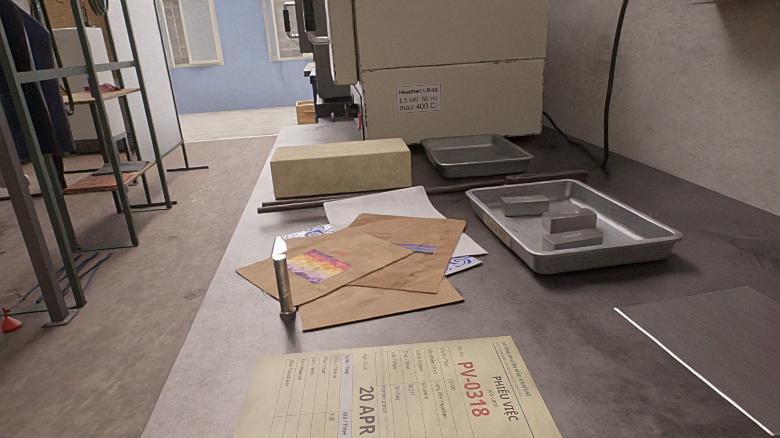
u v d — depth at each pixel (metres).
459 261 0.560
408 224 0.672
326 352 0.416
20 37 2.071
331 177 0.830
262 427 0.339
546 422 0.328
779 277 0.491
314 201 0.741
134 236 2.861
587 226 0.620
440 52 1.052
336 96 2.046
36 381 1.732
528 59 1.082
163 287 2.359
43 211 3.631
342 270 0.550
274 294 0.515
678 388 0.352
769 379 0.355
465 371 0.382
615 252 0.519
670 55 0.811
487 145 1.092
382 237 0.634
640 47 0.885
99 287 2.399
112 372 1.756
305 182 0.828
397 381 0.376
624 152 0.965
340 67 1.084
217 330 0.459
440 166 0.889
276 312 0.483
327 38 1.093
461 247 0.595
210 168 4.606
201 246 2.817
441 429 0.328
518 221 0.662
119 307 2.199
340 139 1.293
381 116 1.081
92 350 1.893
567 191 0.736
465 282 0.518
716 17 0.709
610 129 1.006
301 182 0.828
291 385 0.378
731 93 0.696
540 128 1.135
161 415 0.356
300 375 0.389
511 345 0.410
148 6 3.962
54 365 1.816
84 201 3.816
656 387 0.354
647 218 0.575
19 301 2.309
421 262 0.556
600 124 1.041
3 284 2.494
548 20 1.232
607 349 0.399
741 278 0.493
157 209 3.497
